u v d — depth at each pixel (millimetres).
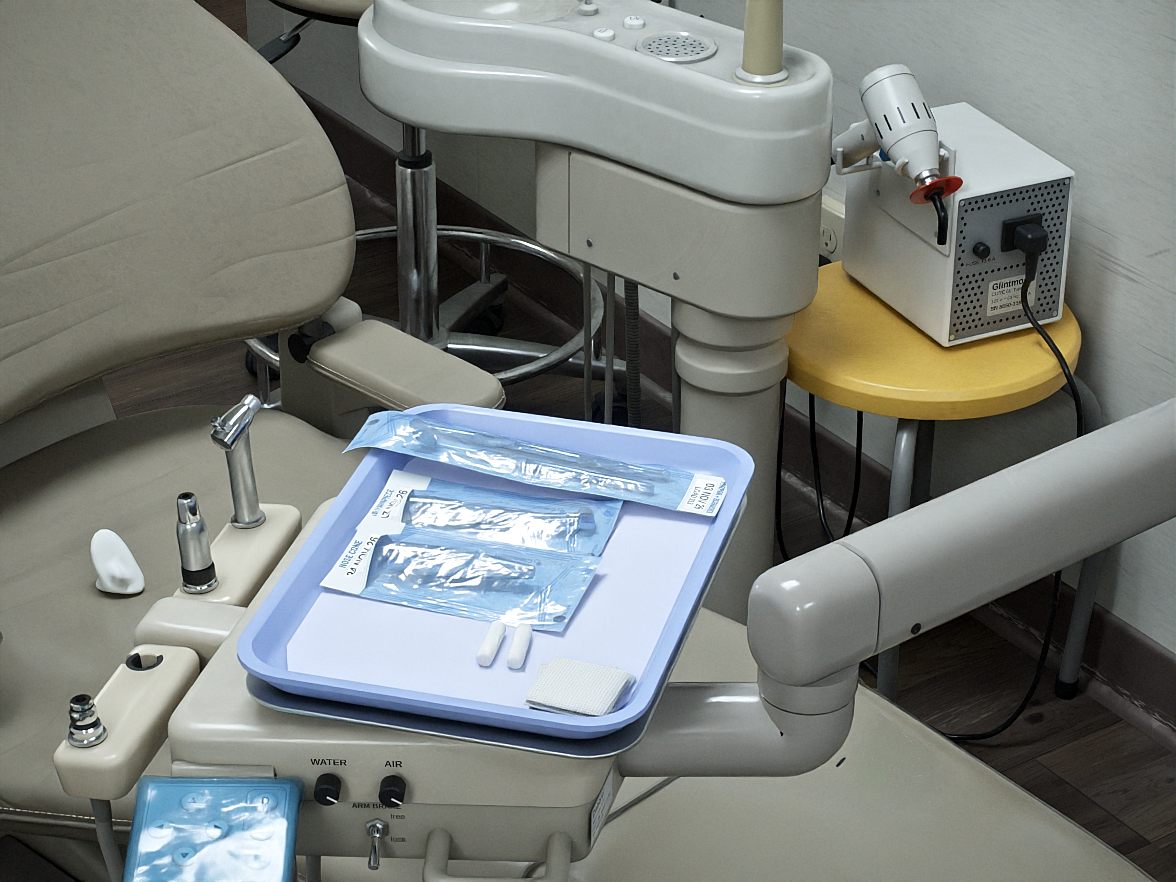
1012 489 1787
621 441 1900
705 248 2774
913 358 2913
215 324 2584
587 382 3336
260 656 1682
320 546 1774
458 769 1672
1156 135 2878
